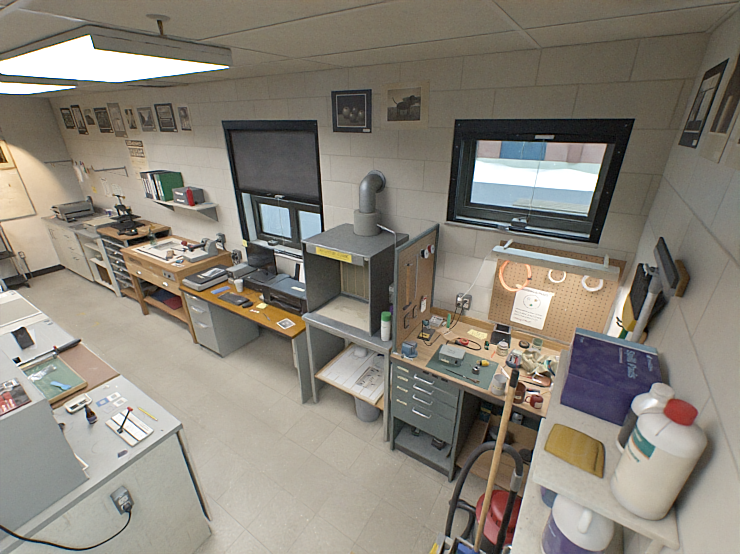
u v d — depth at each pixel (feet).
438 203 7.583
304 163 9.446
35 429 4.087
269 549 6.497
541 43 5.242
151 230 14.125
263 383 10.574
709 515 1.716
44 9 3.452
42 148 17.027
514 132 6.282
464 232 7.493
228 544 6.579
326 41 4.990
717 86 3.580
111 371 6.756
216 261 12.372
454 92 6.585
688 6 3.518
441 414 6.977
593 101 5.499
